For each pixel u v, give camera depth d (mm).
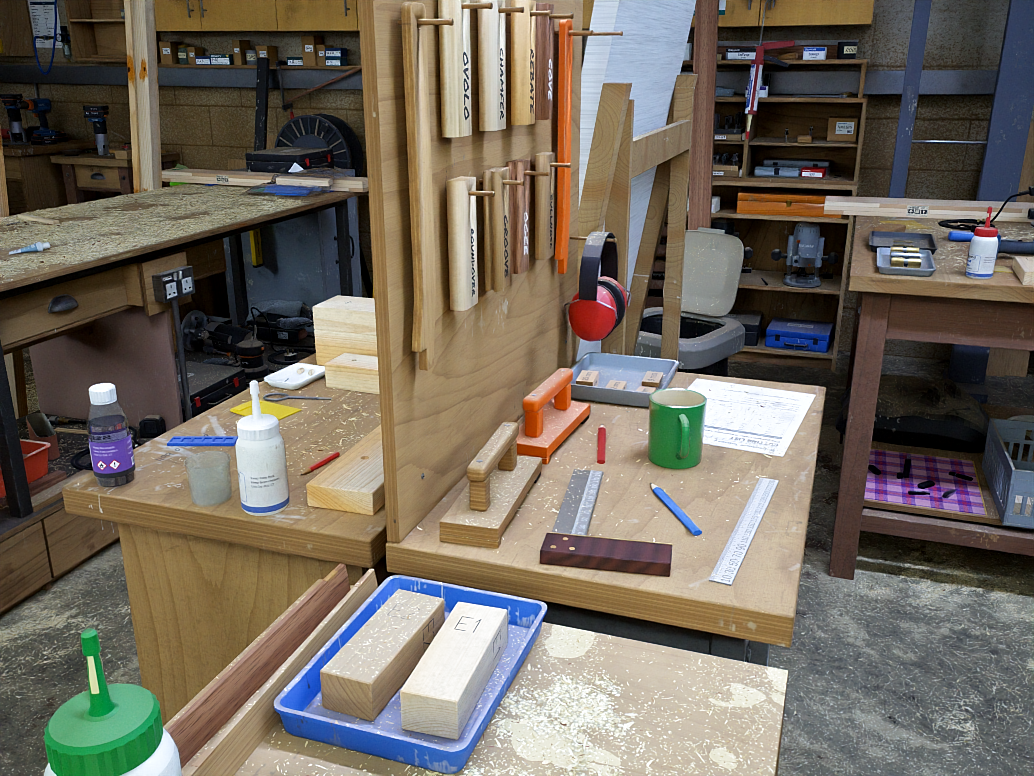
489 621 998
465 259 1173
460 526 1145
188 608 1367
